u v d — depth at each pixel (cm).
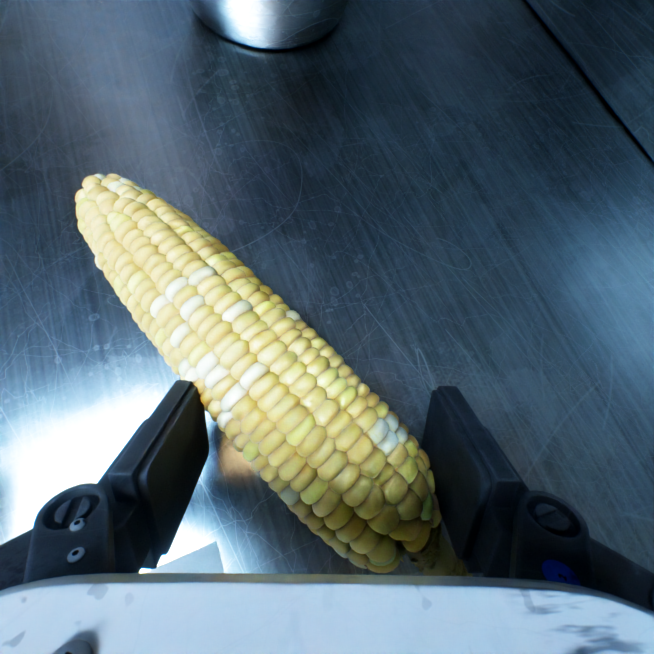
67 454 12.6
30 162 16.3
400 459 9.7
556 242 18.0
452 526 9.1
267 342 10.0
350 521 9.1
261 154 17.8
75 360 13.6
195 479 10.5
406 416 14.3
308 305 15.4
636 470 14.5
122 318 14.4
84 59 18.7
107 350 13.9
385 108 19.8
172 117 18.0
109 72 18.5
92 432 12.9
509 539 7.0
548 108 21.2
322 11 18.6
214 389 9.9
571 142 20.5
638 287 17.6
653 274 17.9
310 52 20.6
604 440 14.8
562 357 15.9
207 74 19.2
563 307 16.7
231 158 17.6
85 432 12.8
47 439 12.6
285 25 18.5
